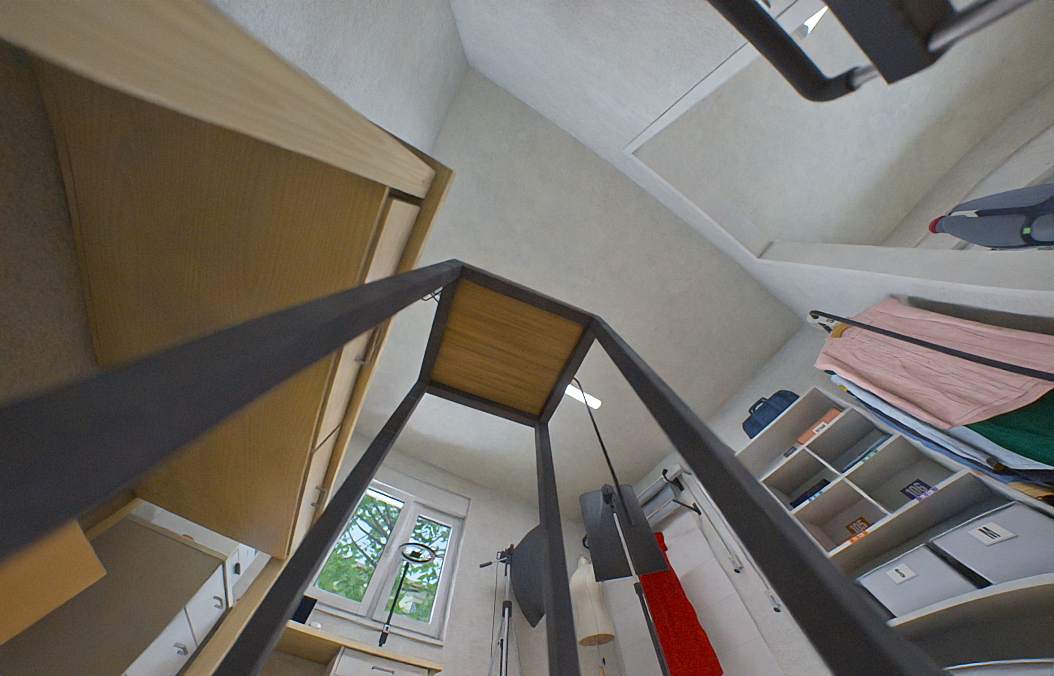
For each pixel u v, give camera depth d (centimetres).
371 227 40.0
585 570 223.8
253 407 55.5
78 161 35.1
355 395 70.0
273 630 22.6
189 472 66.5
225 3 46.2
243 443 60.4
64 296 45.9
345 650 113.9
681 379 244.3
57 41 8.2
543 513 49.0
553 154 173.5
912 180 168.9
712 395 251.3
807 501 140.2
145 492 72.3
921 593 92.4
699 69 74.8
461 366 70.1
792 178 173.7
